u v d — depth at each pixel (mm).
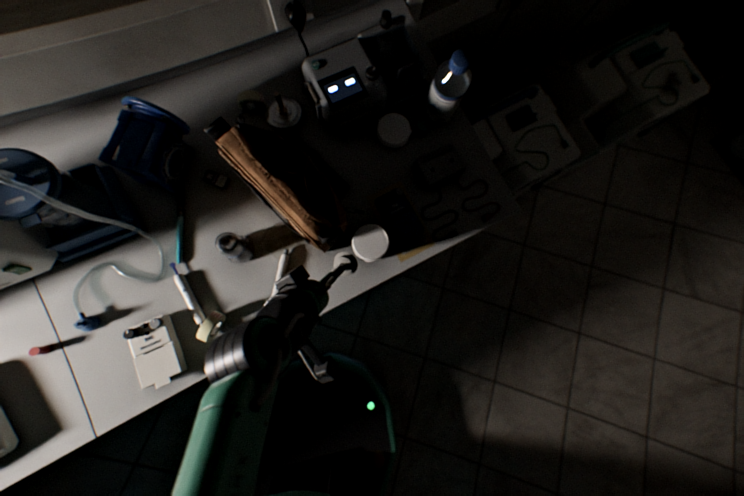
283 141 703
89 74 705
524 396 1675
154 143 704
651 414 1712
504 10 1305
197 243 794
